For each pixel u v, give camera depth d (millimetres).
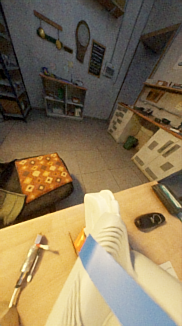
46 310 141
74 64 1960
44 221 219
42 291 151
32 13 1372
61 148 1521
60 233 211
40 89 2108
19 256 171
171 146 1162
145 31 1851
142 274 59
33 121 1910
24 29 1453
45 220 221
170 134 1161
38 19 1425
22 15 1359
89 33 1639
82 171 1281
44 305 143
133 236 249
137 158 1688
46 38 1574
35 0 1304
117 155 1863
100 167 1449
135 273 59
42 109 2447
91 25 1631
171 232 287
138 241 244
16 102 1551
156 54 2265
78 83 2019
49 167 606
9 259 165
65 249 194
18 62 1695
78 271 54
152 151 1405
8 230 191
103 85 2471
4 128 1484
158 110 1749
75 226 229
